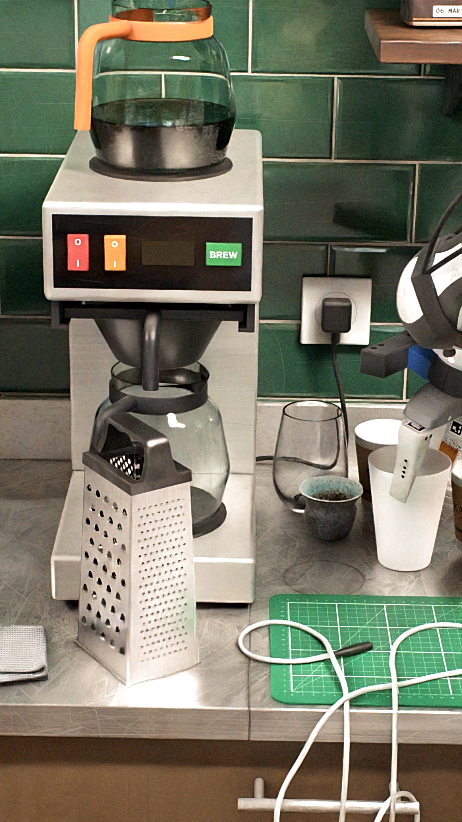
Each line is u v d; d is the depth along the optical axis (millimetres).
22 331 2061
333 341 2028
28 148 1980
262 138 1972
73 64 1946
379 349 1738
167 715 1560
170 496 1554
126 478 1538
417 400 1716
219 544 1745
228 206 1584
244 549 1735
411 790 1600
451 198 1994
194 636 1616
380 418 2080
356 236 2013
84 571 1630
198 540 1754
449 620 1718
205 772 1596
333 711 1552
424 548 1817
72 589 1727
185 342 1689
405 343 1761
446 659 1642
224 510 1816
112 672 1607
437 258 1544
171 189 1633
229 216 1585
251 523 1796
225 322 1853
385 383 2079
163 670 1606
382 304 2043
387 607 1742
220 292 1612
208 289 1610
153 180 1661
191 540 1582
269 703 1566
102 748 1588
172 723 1563
